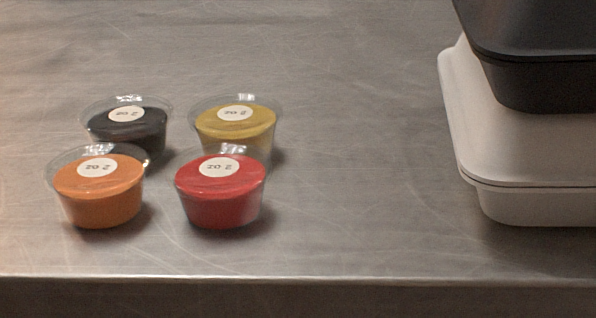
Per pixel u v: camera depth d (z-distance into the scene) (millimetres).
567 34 421
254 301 469
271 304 469
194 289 468
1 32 831
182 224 513
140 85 701
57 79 720
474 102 509
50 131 633
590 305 453
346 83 686
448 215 509
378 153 580
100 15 863
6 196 552
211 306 473
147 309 477
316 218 512
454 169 557
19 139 624
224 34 798
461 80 554
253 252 484
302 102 658
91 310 481
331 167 566
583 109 446
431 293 457
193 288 467
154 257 484
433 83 678
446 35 770
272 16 836
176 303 474
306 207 524
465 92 536
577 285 448
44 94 694
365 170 561
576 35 421
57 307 481
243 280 463
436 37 767
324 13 837
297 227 504
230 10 858
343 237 493
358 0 868
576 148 456
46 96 690
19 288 477
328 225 505
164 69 729
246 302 470
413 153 578
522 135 457
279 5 865
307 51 751
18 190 558
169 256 484
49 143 616
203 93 681
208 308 474
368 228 500
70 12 875
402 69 706
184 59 747
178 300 472
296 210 521
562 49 420
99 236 505
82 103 675
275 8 857
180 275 468
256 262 475
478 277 454
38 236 508
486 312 461
